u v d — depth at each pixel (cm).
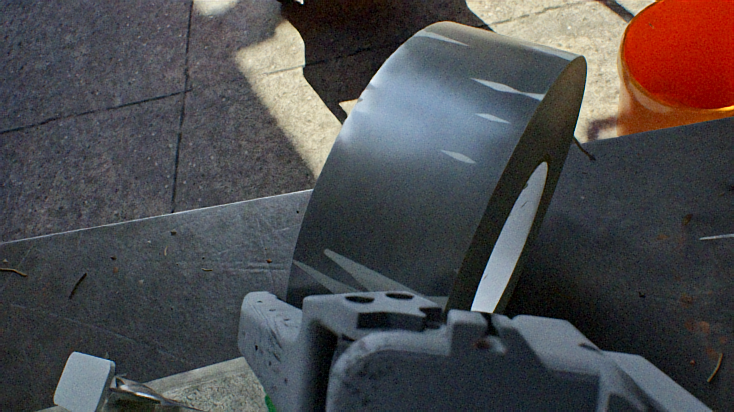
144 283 32.4
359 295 10.3
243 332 14.3
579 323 25.5
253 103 148.3
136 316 31.7
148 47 167.6
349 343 9.5
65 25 182.0
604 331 25.1
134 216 143.2
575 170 28.5
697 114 88.5
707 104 113.7
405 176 14.1
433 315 10.2
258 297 15.4
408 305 10.0
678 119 91.3
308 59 149.6
